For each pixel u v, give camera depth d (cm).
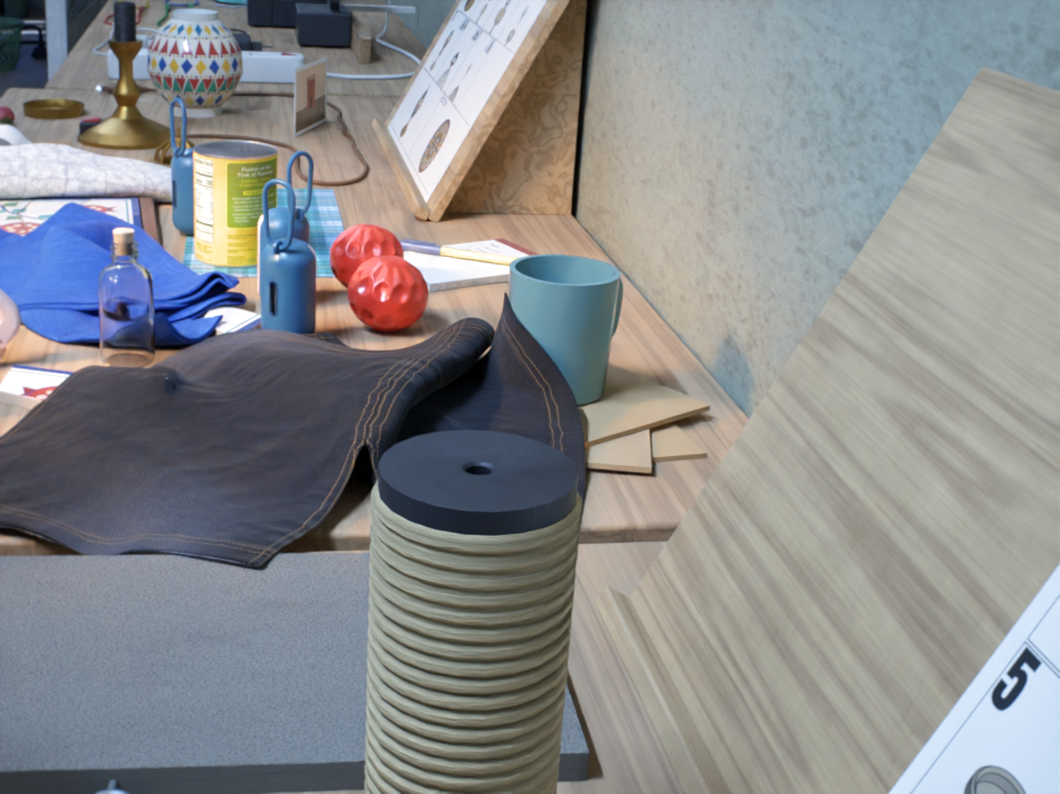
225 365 100.7
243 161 127.0
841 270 89.9
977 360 59.2
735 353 109.3
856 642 57.8
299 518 82.0
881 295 67.8
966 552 54.5
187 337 109.2
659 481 93.0
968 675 51.4
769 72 101.6
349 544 83.5
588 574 80.4
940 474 58.0
